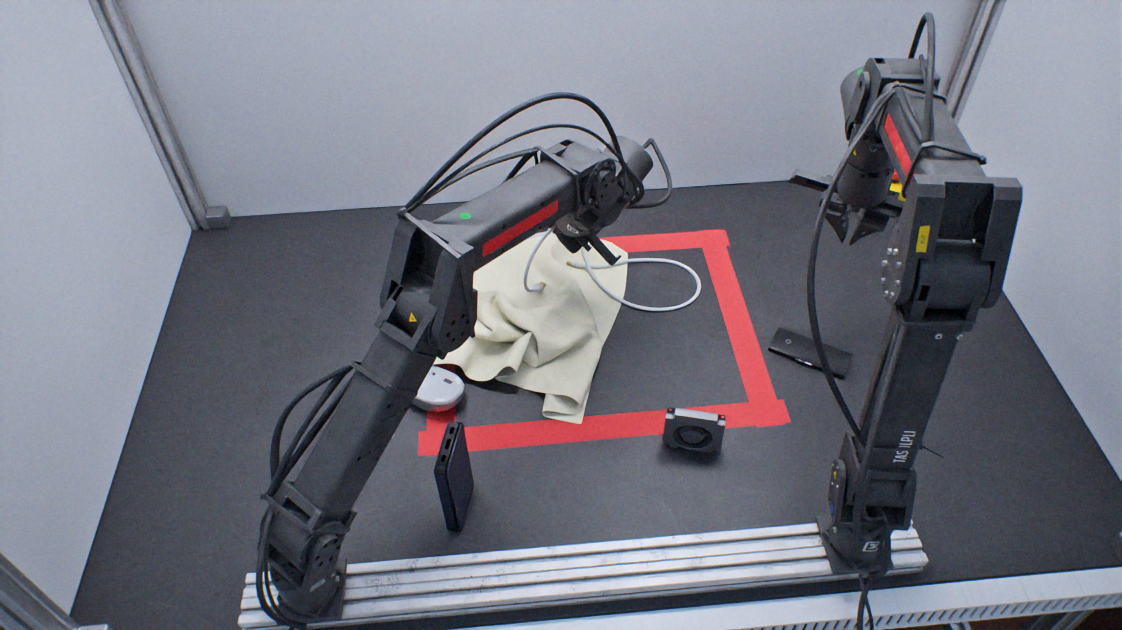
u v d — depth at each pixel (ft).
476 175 4.598
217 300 4.220
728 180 4.785
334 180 4.536
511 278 4.255
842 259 4.377
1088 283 3.574
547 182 2.972
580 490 3.461
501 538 3.318
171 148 4.183
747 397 3.776
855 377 3.847
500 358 3.901
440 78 4.142
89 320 3.423
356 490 2.829
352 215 4.654
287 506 2.796
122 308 3.715
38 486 2.986
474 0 3.864
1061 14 3.621
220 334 4.064
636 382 3.840
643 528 3.341
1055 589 3.163
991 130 4.208
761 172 4.763
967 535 3.307
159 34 3.847
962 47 4.241
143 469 3.550
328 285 4.284
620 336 4.030
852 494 2.877
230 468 3.549
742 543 3.203
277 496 2.790
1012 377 3.838
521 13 3.931
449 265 2.603
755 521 3.357
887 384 2.368
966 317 2.403
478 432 3.661
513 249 4.386
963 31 4.214
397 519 3.379
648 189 5.203
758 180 4.805
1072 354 3.713
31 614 2.729
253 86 4.082
